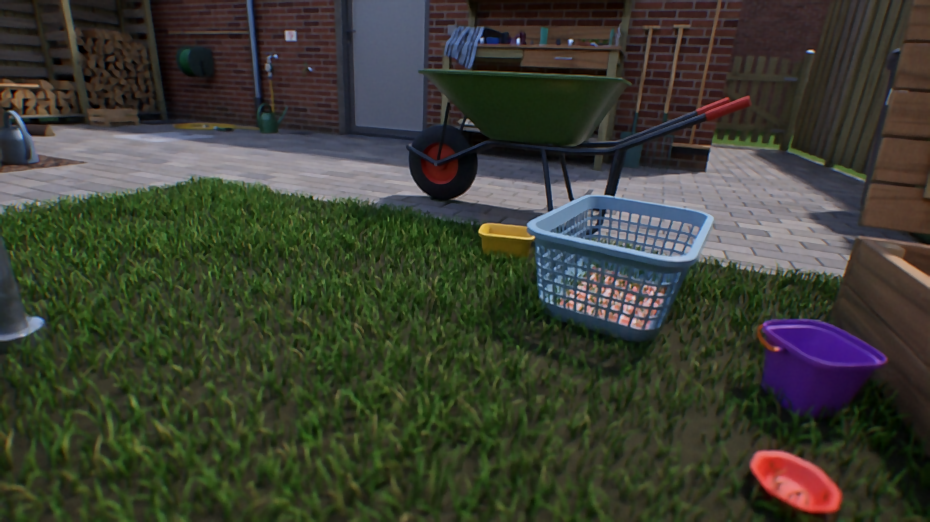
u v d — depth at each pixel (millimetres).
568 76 1610
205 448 667
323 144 4123
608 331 1045
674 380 903
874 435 739
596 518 596
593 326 1062
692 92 3586
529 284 1325
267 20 4907
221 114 5552
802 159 5159
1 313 860
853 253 1111
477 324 1081
